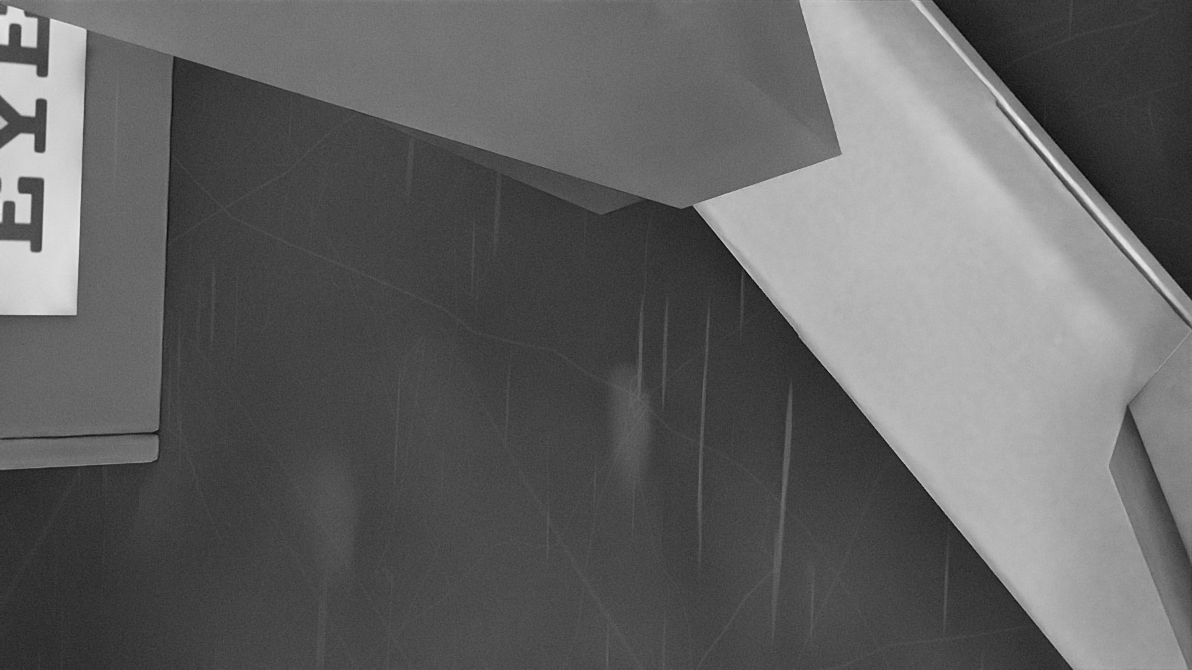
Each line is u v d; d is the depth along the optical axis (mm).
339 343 273
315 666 275
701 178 59
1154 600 203
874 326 218
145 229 285
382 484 269
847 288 219
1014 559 210
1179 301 210
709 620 245
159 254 287
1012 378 210
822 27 221
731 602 243
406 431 267
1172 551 187
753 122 54
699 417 246
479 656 261
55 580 299
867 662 235
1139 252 213
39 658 300
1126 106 220
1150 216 218
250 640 280
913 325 215
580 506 254
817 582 238
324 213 274
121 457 284
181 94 287
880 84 217
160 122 286
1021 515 209
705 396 245
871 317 218
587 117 50
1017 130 216
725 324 244
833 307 220
